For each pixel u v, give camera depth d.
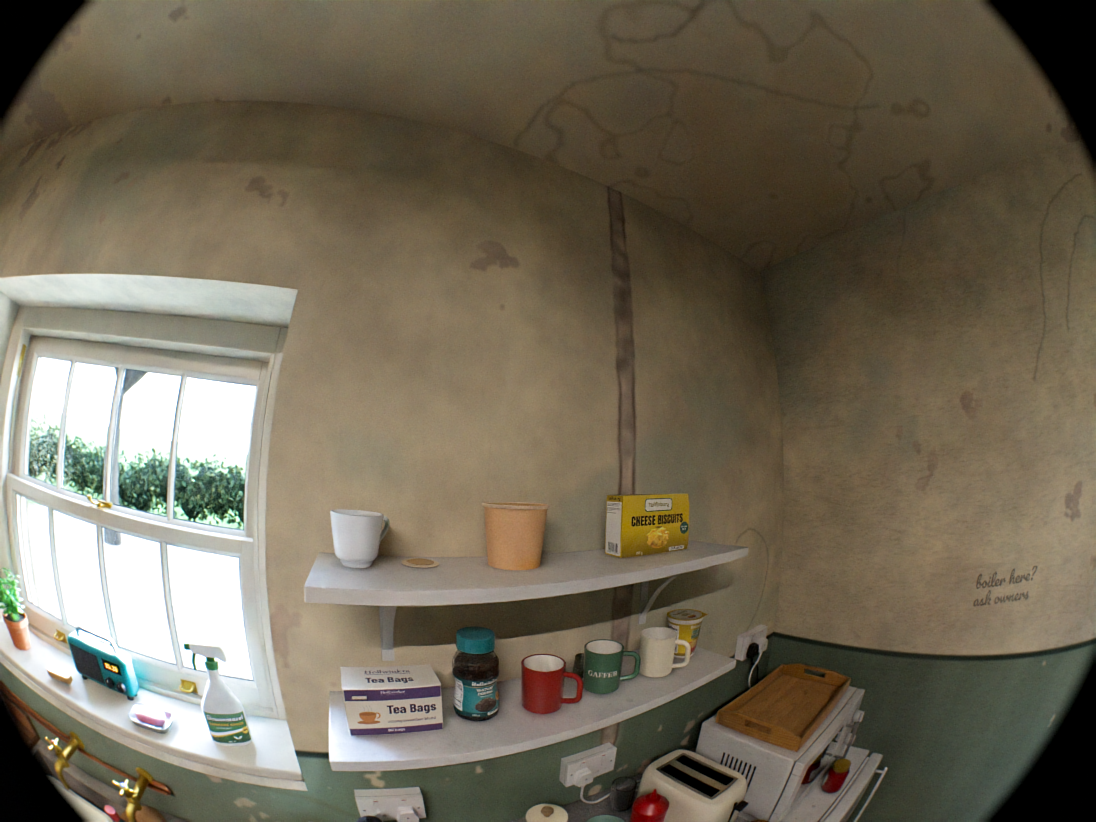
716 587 0.974
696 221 1.143
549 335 0.839
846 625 0.854
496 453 0.741
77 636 0.281
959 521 0.582
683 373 1.024
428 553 0.649
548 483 0.781
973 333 0.577
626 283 0.979
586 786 0.683
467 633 0.556
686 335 1.059
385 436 0.649
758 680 1.045
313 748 0.453
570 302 0.881
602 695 0.597
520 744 0.441
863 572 0.857
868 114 0.499
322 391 0.608
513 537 0.592
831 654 0.864
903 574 0.722
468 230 0.788
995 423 0.505
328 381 0.615
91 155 0.299
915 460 0.763
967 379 0.605
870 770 0.439
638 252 1.027
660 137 0.807
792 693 0.780
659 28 0.481
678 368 1.017
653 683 0.630
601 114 0.755
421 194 0.748
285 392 0.576
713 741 0.704
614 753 0.702
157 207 0.450
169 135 0.445
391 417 0.659
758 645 0.968
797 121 0.629
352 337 0.645
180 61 0.318
